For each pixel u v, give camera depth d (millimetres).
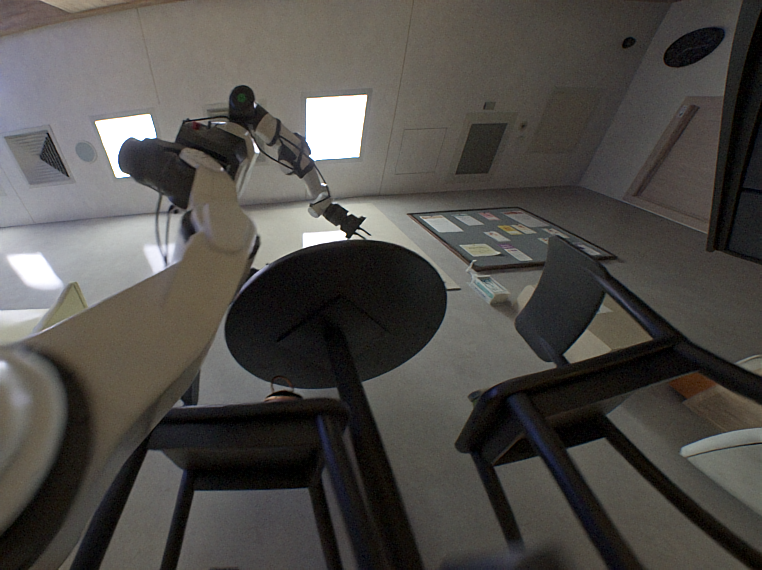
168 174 626
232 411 408
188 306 258
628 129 1978
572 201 2170
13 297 1609
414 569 320
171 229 2303
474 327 1121
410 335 742
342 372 611
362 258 568
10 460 100
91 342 196
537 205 2147
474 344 1046
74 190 2550
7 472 98
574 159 2346
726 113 390
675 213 1702
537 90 1999
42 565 110
